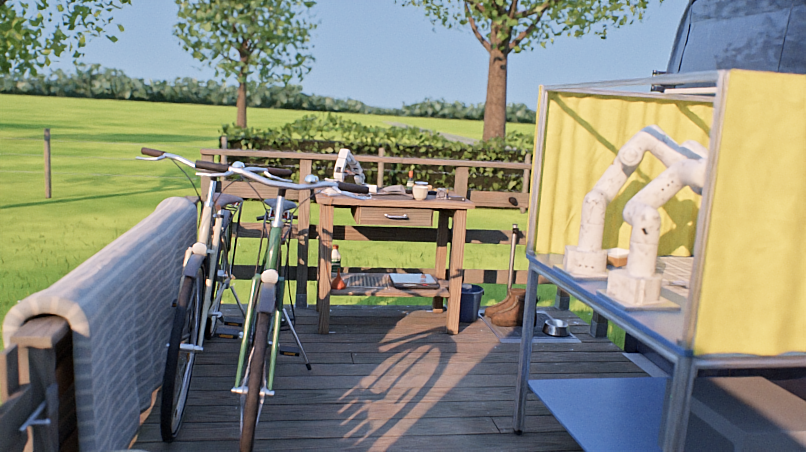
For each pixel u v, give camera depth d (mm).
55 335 1578
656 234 1866
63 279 1865
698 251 1500
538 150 2462
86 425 1711
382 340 3651
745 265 1506
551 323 4016
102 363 1830
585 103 2499
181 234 3079
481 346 3648
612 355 3624
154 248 2533
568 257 2208
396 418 2733
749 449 1759
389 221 3634
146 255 2404
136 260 2278
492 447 2532
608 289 1928
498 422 2745
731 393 2018
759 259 1506
